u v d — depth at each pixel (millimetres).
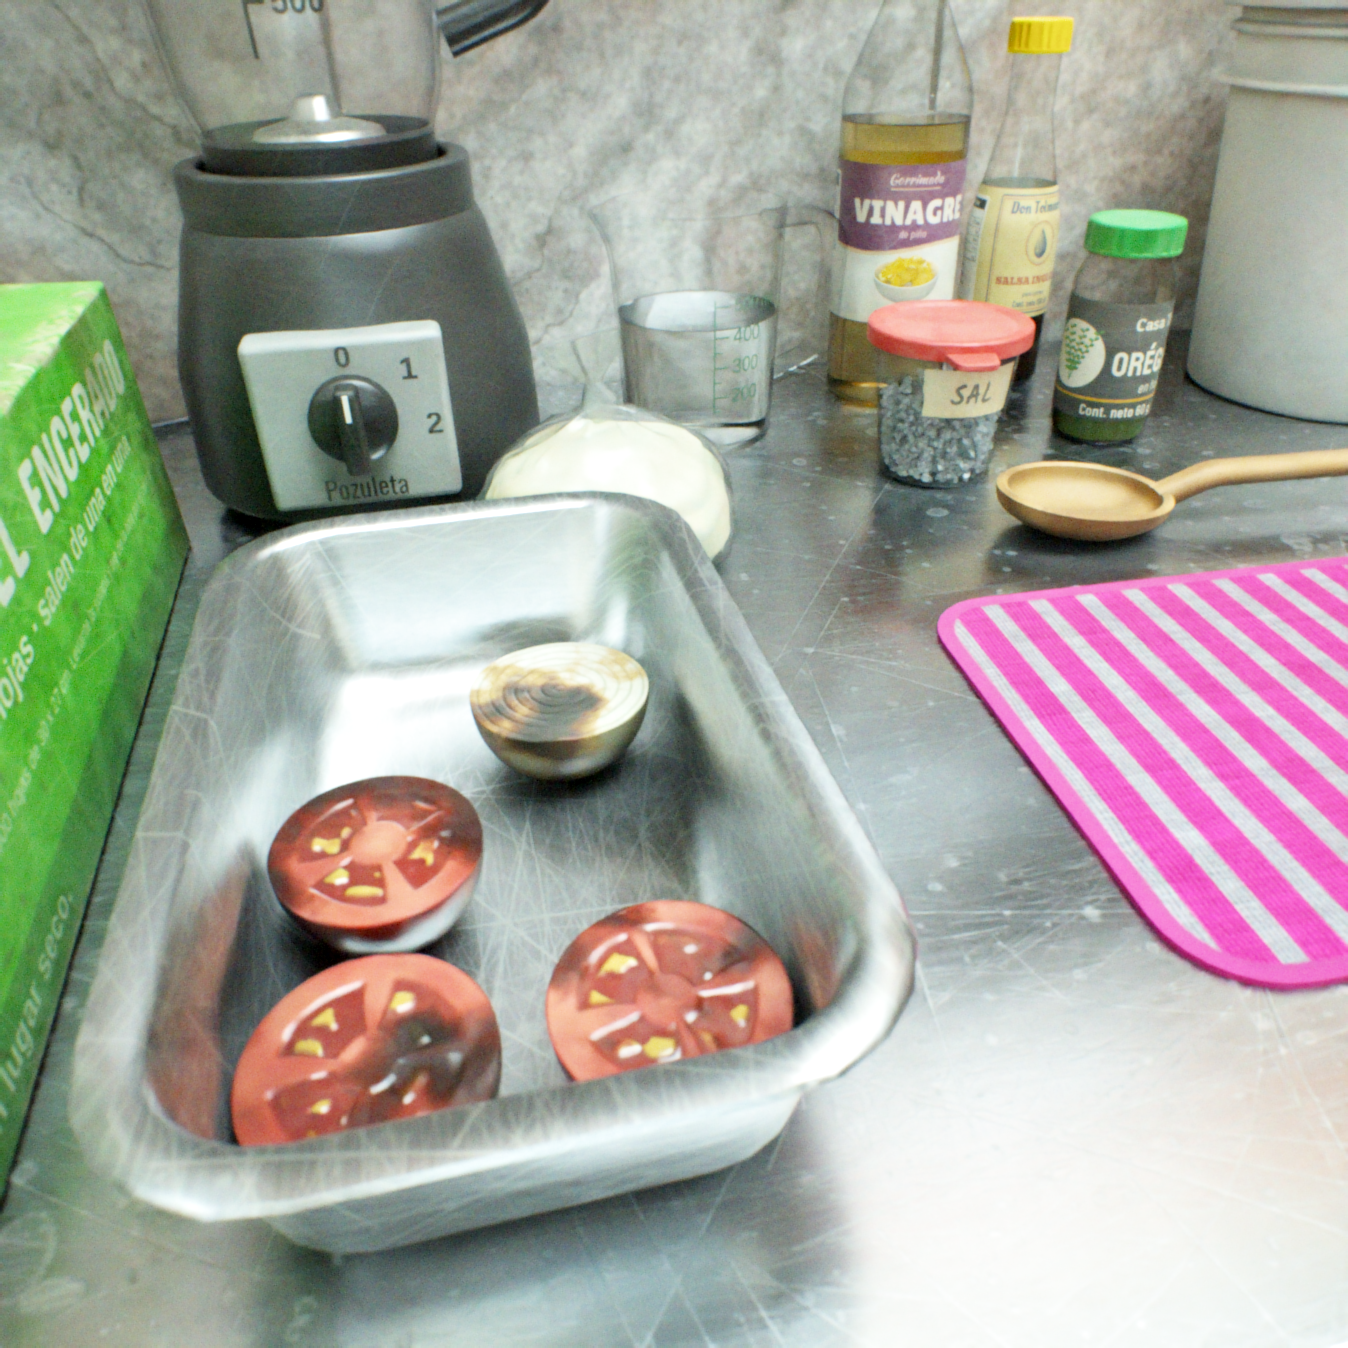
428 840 288
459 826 293
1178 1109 252
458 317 486
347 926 262
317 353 451
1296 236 580
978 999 280
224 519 538
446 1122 181
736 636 310
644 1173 218
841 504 538
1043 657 412
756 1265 224
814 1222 231
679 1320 215
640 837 333
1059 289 750
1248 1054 264
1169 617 435
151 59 570
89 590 363
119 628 387
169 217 610
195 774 262
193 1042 217
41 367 357
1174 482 503
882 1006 199
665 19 611
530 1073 263
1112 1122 250
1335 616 433
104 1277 224
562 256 667
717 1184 239
